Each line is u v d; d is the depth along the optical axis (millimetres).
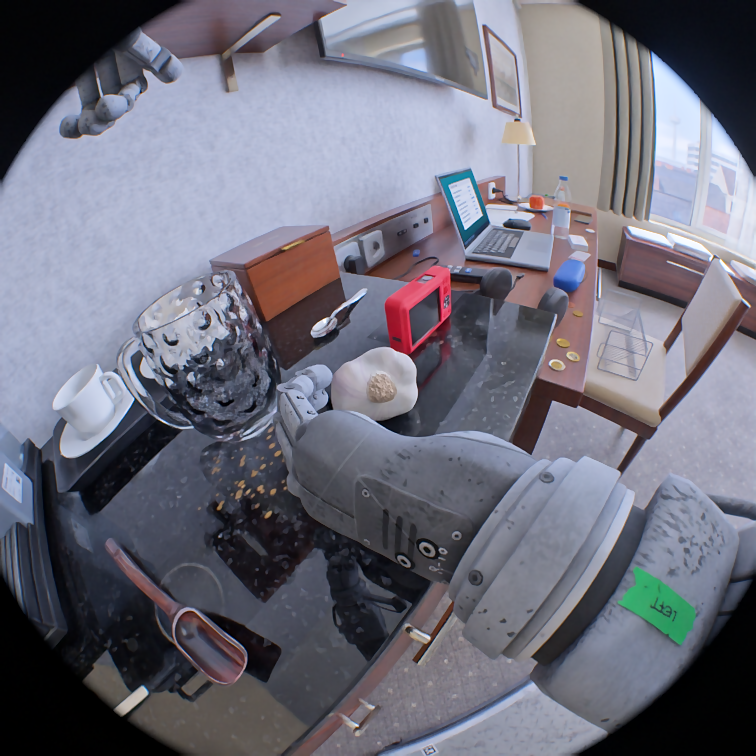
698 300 565
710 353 424
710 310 467
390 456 92
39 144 150
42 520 173
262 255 366
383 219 736
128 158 280
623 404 668
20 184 155
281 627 134
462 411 241
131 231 337
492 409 237
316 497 110
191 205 402
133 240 345
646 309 1737
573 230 924
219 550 174
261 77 373
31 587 97
